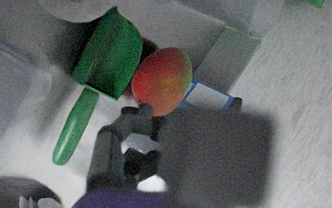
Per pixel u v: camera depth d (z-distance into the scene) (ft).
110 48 0.831
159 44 1.074
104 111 1.029
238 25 1.614
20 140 0.743
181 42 1.212
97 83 0.864
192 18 1.163
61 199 1.121
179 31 1.140
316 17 1.377
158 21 0.974
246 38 1.444
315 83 1.284
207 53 1.538
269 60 1.445
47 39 0.628
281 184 1.224
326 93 1.242
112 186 0.305
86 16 0.395
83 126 0.799
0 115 0.632
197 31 1.276
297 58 1.369
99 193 0.271
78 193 1.219
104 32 0.644
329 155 1.155
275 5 1.533
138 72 0.931
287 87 1.351
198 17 1.201
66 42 0.687
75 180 1.134
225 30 1.527
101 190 0.279
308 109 1.266
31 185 0.897
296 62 1.366
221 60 1.476
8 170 0.761
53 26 0.619
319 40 1.334
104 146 0.376
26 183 0.868
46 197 1.016
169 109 1.021
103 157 0.350
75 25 0.676
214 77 1.463
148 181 1.451
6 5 0.467
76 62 0.763
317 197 1.127
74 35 0.695
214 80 1.457
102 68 0.851
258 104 1.400
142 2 0.837
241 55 1.426
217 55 1.498
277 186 1.230
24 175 0.838
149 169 0.534
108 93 0.866
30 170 0.852
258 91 1.422
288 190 1.200
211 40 1.477
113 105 1.056
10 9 0.484
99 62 0.832
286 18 1.470
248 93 1.446
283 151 1.267
